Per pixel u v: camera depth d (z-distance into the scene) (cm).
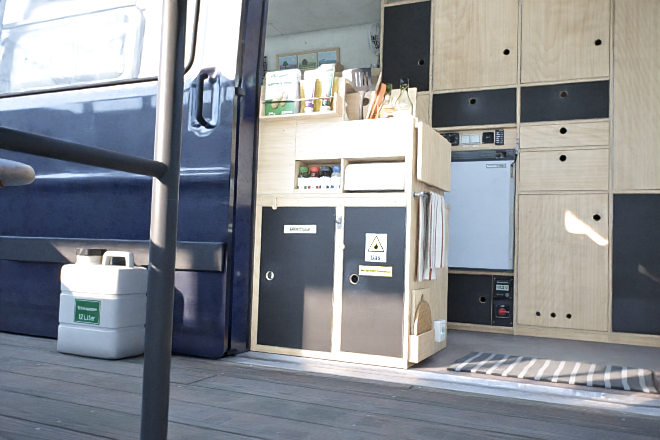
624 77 282.8
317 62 407.0
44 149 44.7
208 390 160.4
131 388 159.8
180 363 195.9
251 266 223.9
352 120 213.2
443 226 215.5
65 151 46.4
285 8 373.9
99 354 198.1
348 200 211.8
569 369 205.7
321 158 217.3
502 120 305.2
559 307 288.1
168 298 56.8
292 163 222.2
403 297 200.7
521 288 296.0
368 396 159.5
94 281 201.2
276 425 130.6
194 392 157.7
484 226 302.5
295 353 216.6
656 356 242.8
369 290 206.3
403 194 203.4
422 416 141.6
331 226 213.9
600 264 281.9
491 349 246.8
